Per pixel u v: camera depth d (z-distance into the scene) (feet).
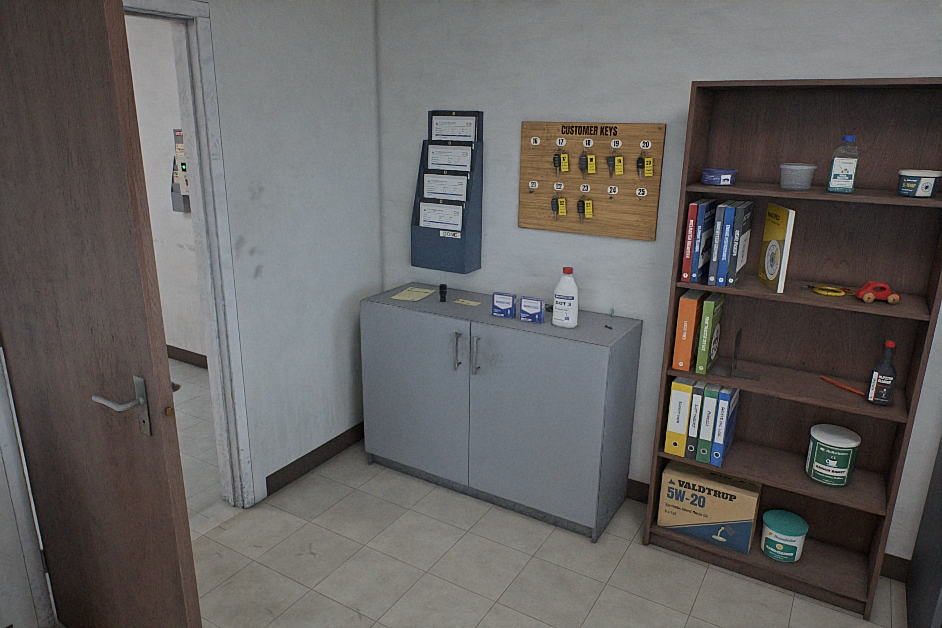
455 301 9.929
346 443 11.294
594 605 7.750
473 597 7.857
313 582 8.077
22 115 5.165
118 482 5.748
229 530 9.064
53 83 4.806
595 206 9.052
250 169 8.647
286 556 8.546
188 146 8.260
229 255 8.579
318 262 10.017
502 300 9.134
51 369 5.956
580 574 8.272
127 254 4.799
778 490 8.665
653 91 8.352
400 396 9.993
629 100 8.533
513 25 9.105
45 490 6.700
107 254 4.952
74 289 5.365
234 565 8.365
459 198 9.897
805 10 7.306
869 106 7.148
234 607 7.655
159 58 13.084
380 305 9.762
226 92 8.146
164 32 12.826
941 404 7.535
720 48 7.838
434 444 9.868
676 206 8.546
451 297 10.157
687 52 8.036
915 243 7.229
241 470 9.380
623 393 8.881
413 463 10.190
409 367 9.758
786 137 7.632
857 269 7.579
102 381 5.472
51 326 5.752
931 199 6.418
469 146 9.753
